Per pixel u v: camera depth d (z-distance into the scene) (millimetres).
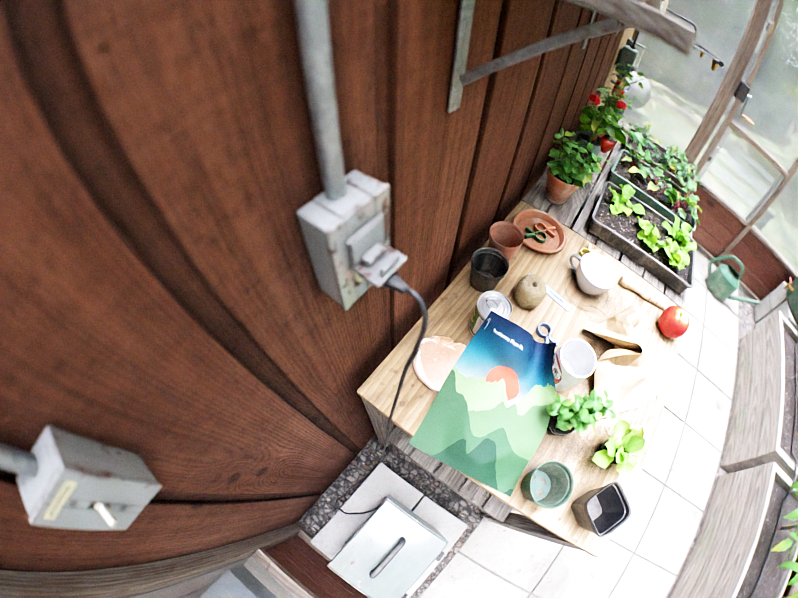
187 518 358
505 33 330
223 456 367
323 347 451
